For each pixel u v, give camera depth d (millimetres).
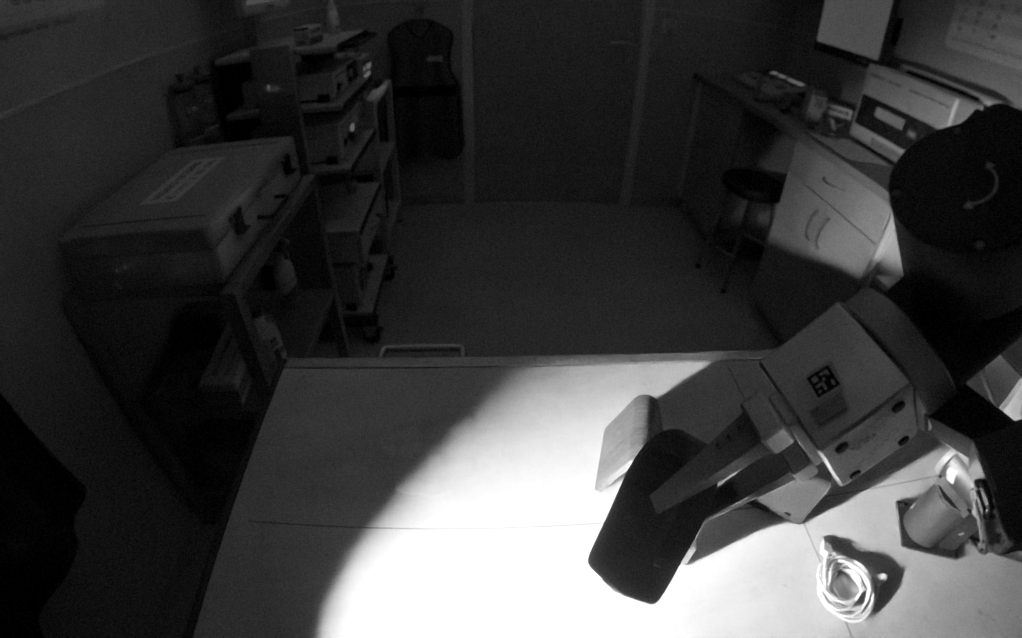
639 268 2564
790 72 2538
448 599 505
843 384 177
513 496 614
